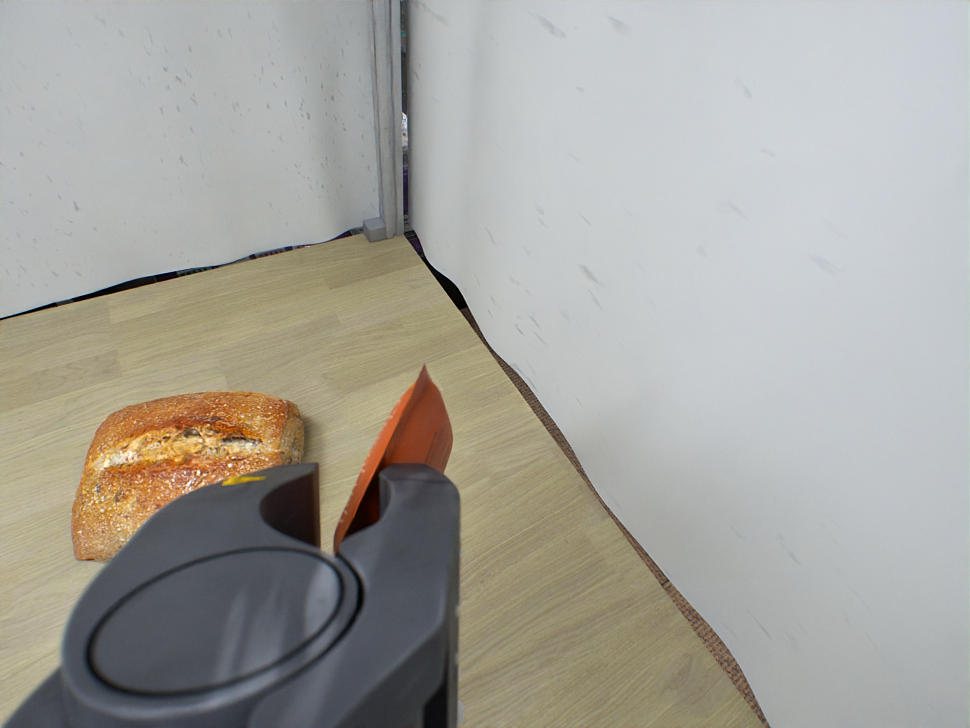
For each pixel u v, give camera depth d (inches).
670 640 19.42
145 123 22.47
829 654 15.09
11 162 21.07
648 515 20.31
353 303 28.56
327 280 29.46
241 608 3.29
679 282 14.82
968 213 8.85
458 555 5.05
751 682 18.66
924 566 11.98
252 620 3.18
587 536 21.63
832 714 15.29
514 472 23.12
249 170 26.47
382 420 23.98
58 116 20.95
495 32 18.63
